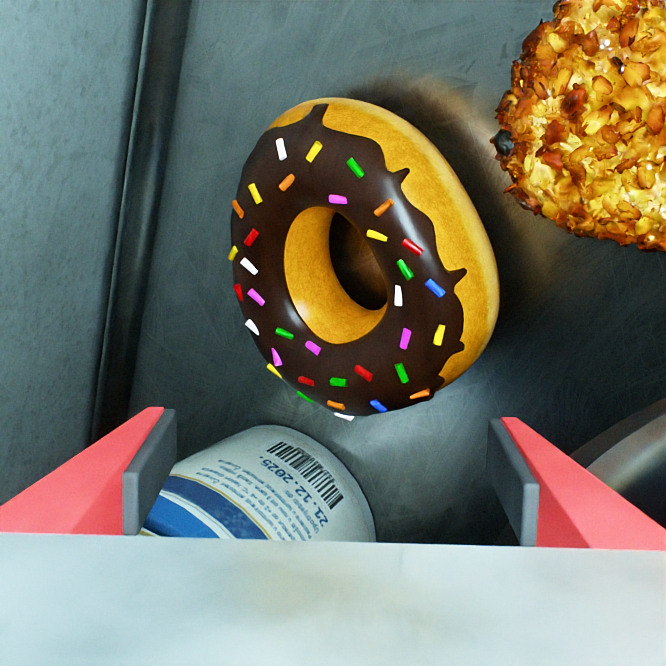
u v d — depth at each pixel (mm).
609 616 64
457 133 318
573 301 318
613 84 266
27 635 60
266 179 322
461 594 67
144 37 361
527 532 131
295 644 60
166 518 341
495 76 304
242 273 343
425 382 319
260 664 57
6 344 521
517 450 144
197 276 410
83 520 110
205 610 64
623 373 318
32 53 434
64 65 453
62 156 483
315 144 306
